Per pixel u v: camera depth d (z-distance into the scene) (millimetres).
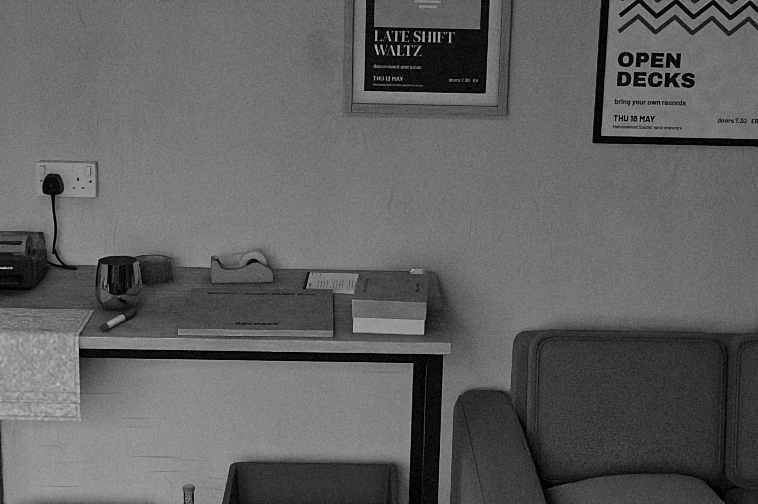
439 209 3585
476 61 3485
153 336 3014
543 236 3608
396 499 3404
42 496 3749
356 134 3535
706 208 3599
